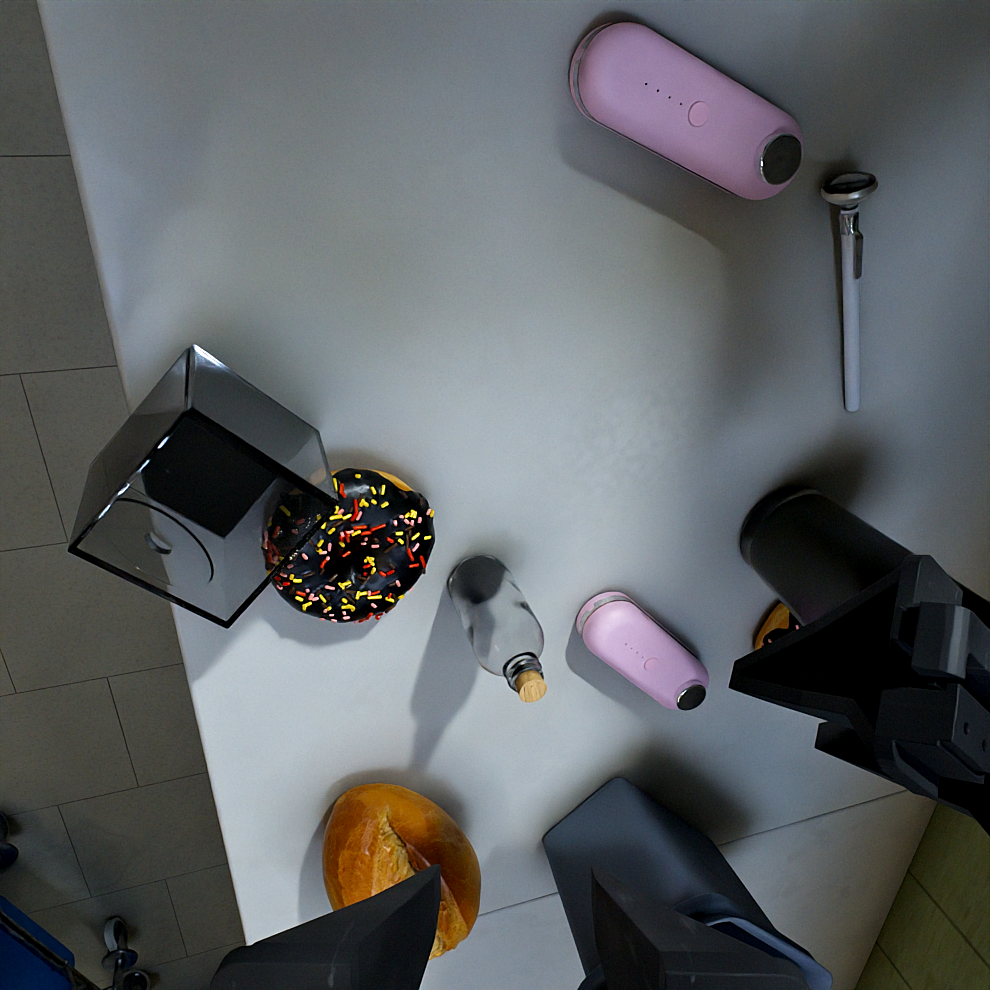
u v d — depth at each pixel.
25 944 1.475
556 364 0.430
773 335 0.466
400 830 0.505
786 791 0.711
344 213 0.359
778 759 0.682
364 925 0.174
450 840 0.522
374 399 0.407
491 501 0.460
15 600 1.355
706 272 0.432
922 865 0.848
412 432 0.423
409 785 0.555
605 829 0.592
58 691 1.466
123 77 0.310
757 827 0.725
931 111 0.427
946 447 0.559
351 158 0.349
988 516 0.611
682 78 0.351
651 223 0.408
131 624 1.446
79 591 1.384
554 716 0.567
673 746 0.627
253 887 0.555
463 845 0.533
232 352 0.374
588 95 0.348
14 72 1.014
